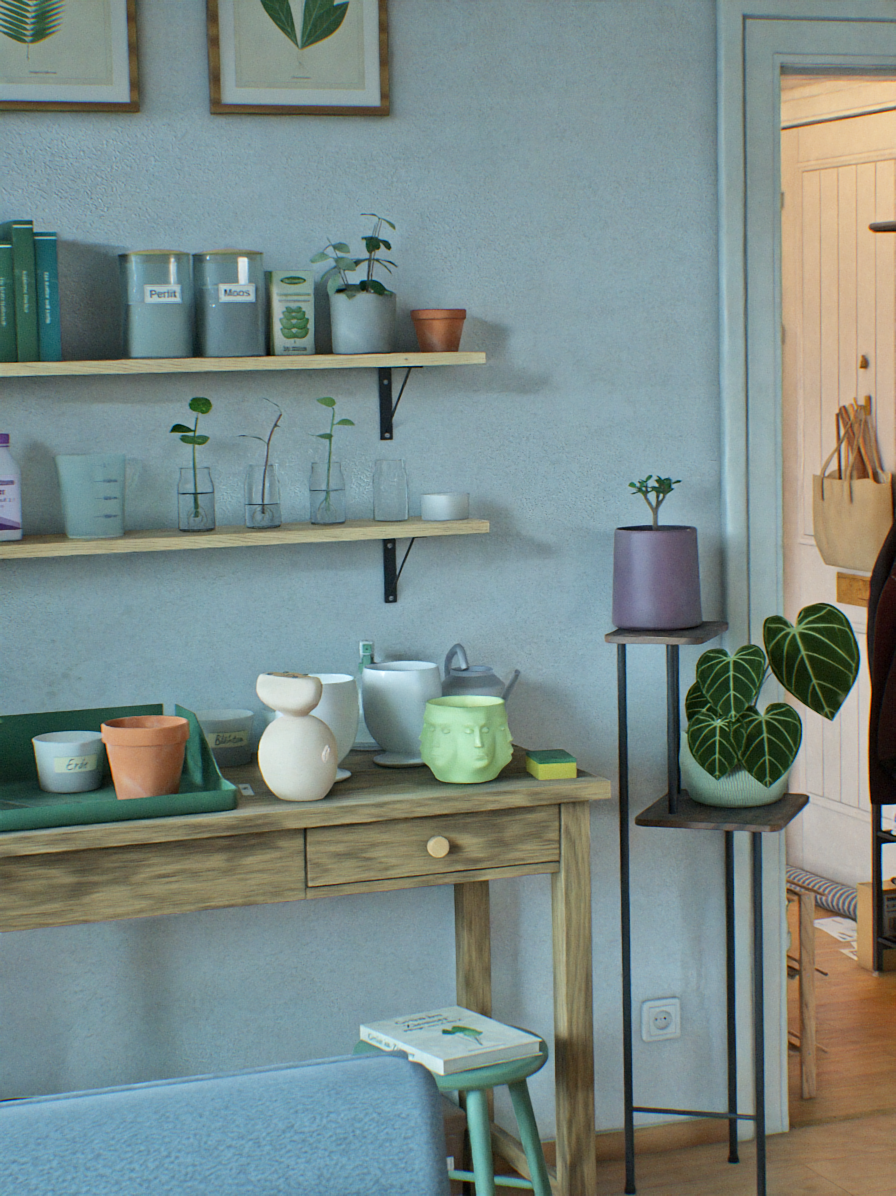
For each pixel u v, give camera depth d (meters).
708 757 4.446
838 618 4.543
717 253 4.693
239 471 4.389
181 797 3.833
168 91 4.281
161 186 4.292
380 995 4.580
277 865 3.900
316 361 4.214
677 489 4.708
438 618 4.554
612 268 4.617
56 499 4.275
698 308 4.689
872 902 6.050
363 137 4.417
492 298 4.535
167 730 3.890
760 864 4.438
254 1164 2.357
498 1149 4.464
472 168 4.497
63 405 4.264
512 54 4.505
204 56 4.298
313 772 3.904
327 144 4.393
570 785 4.030
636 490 4.528
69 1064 4.376
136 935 4.399
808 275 6.857
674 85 4.628
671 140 4.636
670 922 4.788
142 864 3.820
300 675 3.929
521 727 4.635
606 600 4.675
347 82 4.378
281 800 3.946
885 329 6.495
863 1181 4.615
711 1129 4.847
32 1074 4.353
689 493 4.718
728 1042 4.711
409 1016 4.075
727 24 4.629
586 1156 4.136
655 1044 4.800
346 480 4.464
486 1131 3.869
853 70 4.811
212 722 4.251
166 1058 4.440
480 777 4.041
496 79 4.498
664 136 4.630
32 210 4.214
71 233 4.242
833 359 6.756
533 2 4.511
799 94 6.783
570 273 4.587
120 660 4.342
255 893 3.891
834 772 6.884
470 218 4.505
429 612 4.546
